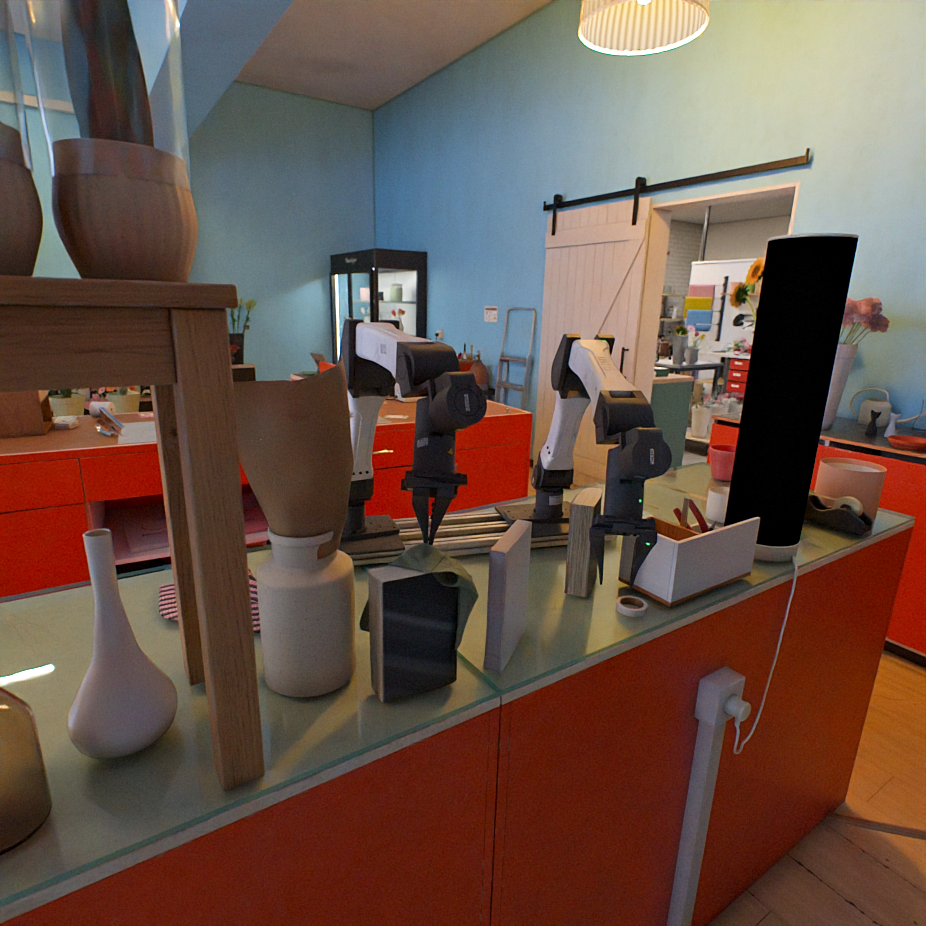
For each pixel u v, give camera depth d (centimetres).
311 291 713.9
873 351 294.2
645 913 119.3
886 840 162.8
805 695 138.6
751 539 111.6
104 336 46.6
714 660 109.8
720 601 106.1
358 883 72.8
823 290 107.2
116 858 54.9
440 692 79.6
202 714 74.3
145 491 221.1
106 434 229.1
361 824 70.7
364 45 526.3
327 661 76.2
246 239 660.1
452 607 77.5
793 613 124.0
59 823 58.4
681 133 367.4
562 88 445.7
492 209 535.8
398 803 73.3
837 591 134.3
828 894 147.3
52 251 567.7
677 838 119.1
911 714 214.7
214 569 55.2
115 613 64.3
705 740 111.5
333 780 66.8
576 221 442.9
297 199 679.8
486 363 574.5
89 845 56.2
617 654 91.9
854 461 155.9
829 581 130.4
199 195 624.5
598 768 96.7
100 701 63.6
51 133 546.6
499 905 90.5
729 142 342.4
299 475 70.3
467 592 79.9
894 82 273.0
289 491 70.9
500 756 82.1
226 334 50.9
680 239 1054.7
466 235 575.2
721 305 816.3
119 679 64.5
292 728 72.2
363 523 120.3
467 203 567.0
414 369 75.8
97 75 49.0
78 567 216.5
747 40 326.4
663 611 102.4
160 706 66.8
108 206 49.7
